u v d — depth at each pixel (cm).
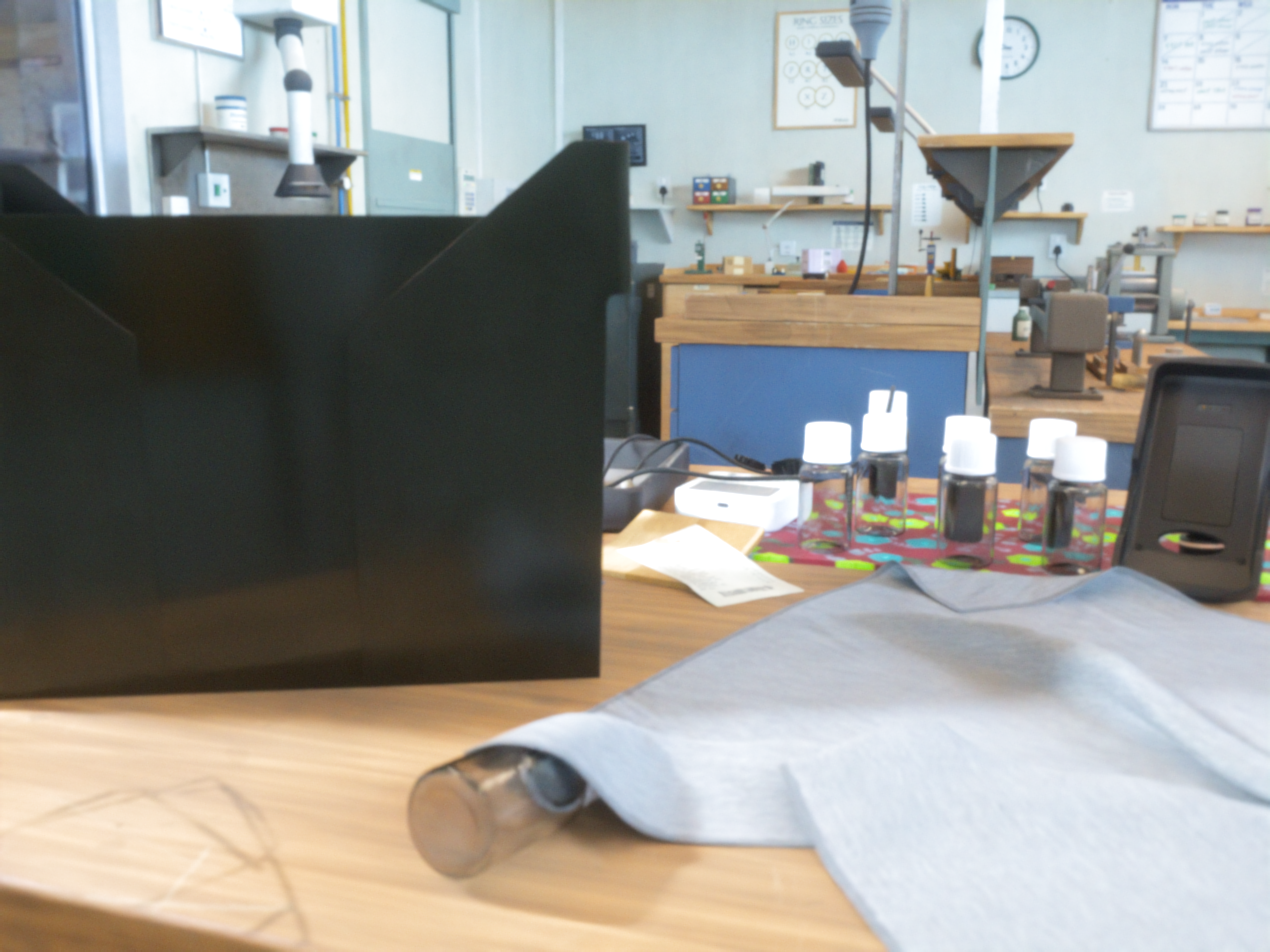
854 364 204.0
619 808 39.6
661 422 559.2
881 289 301.3
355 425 51.0
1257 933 34.0
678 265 604.6
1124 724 49.4
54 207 62.0
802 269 537.9
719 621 63.8
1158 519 70.8
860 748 43.0
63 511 50.2
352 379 50.6
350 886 36.9
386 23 439.9
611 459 100.5
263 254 49.0
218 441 50.5
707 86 581.9
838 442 75.1
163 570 51.4
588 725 42.1
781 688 53.7
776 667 56.4
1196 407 73.1
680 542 77.7
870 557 75.7
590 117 603.0
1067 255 546.8
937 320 197.2
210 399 50.0
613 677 55.4
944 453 202.4
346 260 49.5
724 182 569.9
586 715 43.4
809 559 75.2
